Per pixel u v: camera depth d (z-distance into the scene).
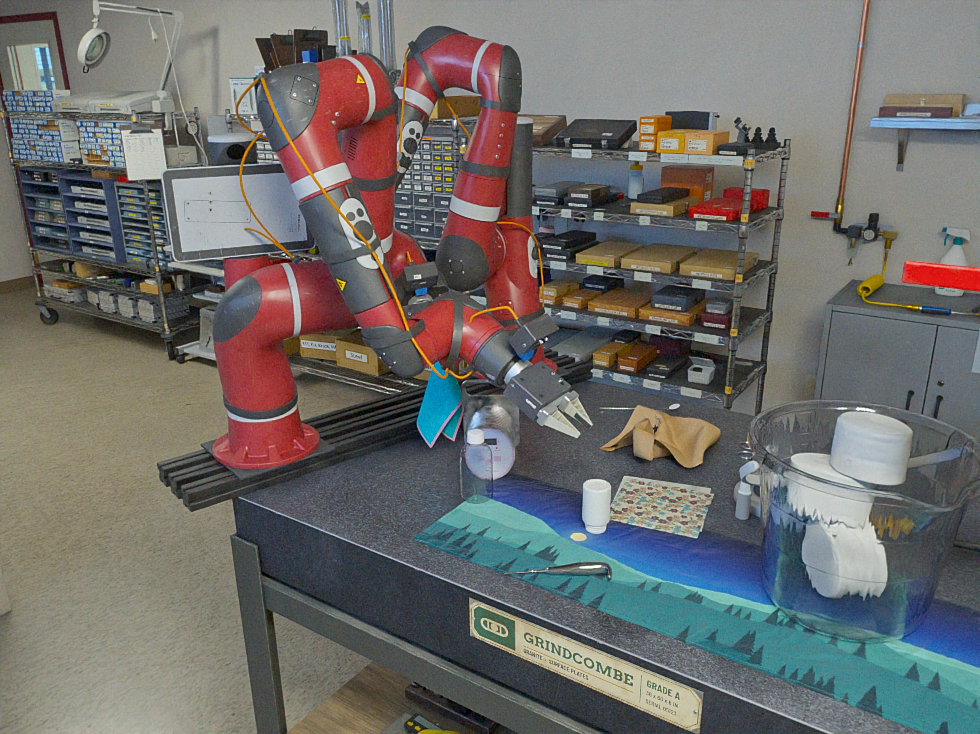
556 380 1.323
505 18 3.927
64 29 5.926
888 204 3.226
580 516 1.474
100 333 5.851
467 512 1.492
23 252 7.055
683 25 3.470
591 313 3.295
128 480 3.713
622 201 3.363
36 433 4.217
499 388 1.966
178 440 4.114
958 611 1.204
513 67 1.615
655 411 1.764
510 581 1.290
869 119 3.178
